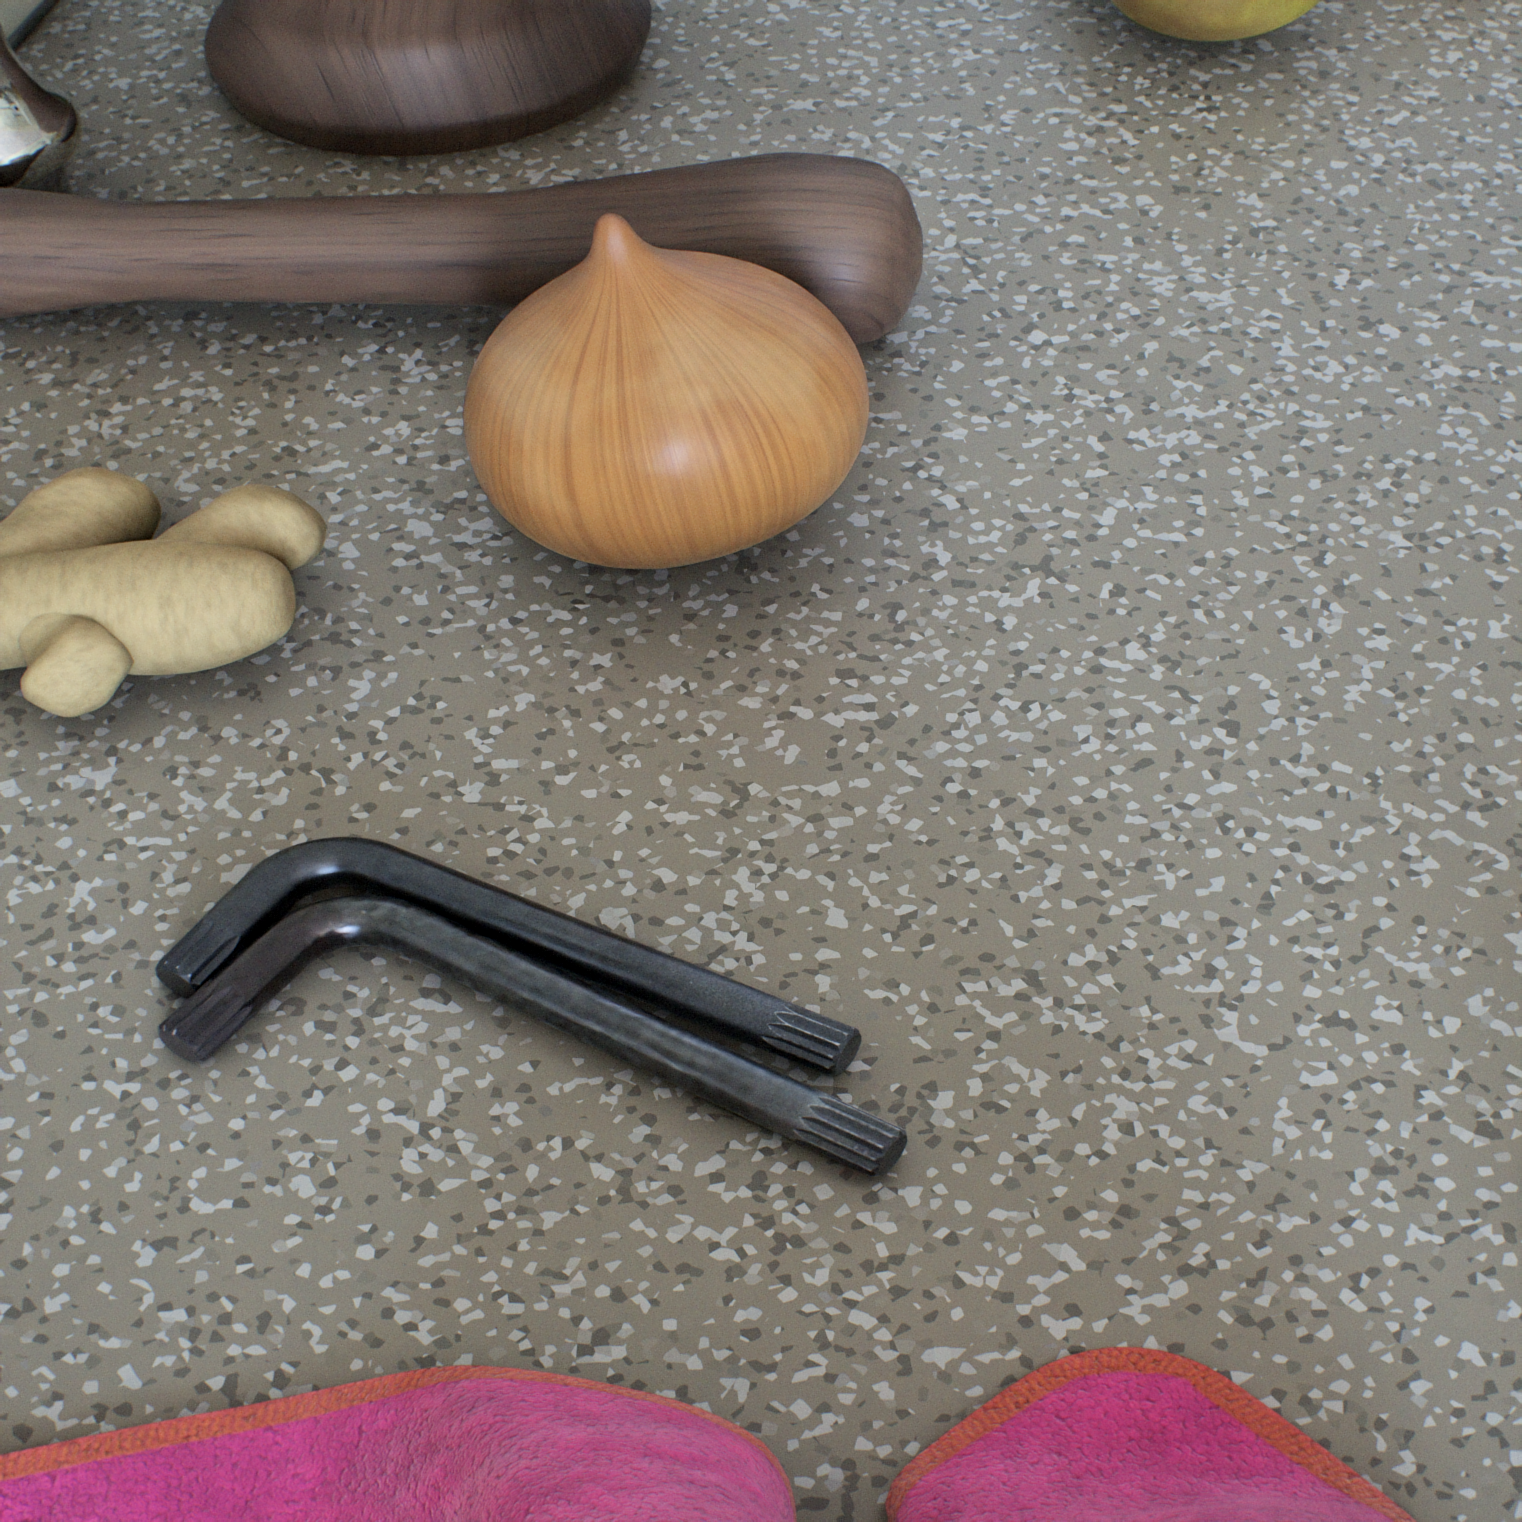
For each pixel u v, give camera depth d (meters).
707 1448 0.380
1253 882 0.484
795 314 0.509
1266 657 0.522
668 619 0.533
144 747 0.513
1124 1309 0.425
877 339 0.582
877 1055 0.461
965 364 0.584
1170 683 0.518
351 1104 0.456
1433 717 0.510
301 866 0.480
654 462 0.497
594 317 0.500
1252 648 0.524
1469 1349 0.418
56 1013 0.470
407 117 0.633
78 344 0.598
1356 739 0.507
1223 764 0.503
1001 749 0.507
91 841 0.498
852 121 0.648
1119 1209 0.438
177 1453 0.409
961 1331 0.423
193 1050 0.456
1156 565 0.540
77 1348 0.424
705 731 0.512
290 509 0.526
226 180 0.639
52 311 0.596
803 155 0.567
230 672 0.526
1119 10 0.681
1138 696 0.516
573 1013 0.457
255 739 0.514
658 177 0.568
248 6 0.641
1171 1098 0.453
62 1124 0.454
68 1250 0.437
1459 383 0.577
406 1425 0.403
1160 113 0.648
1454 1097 0.451
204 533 0.521
